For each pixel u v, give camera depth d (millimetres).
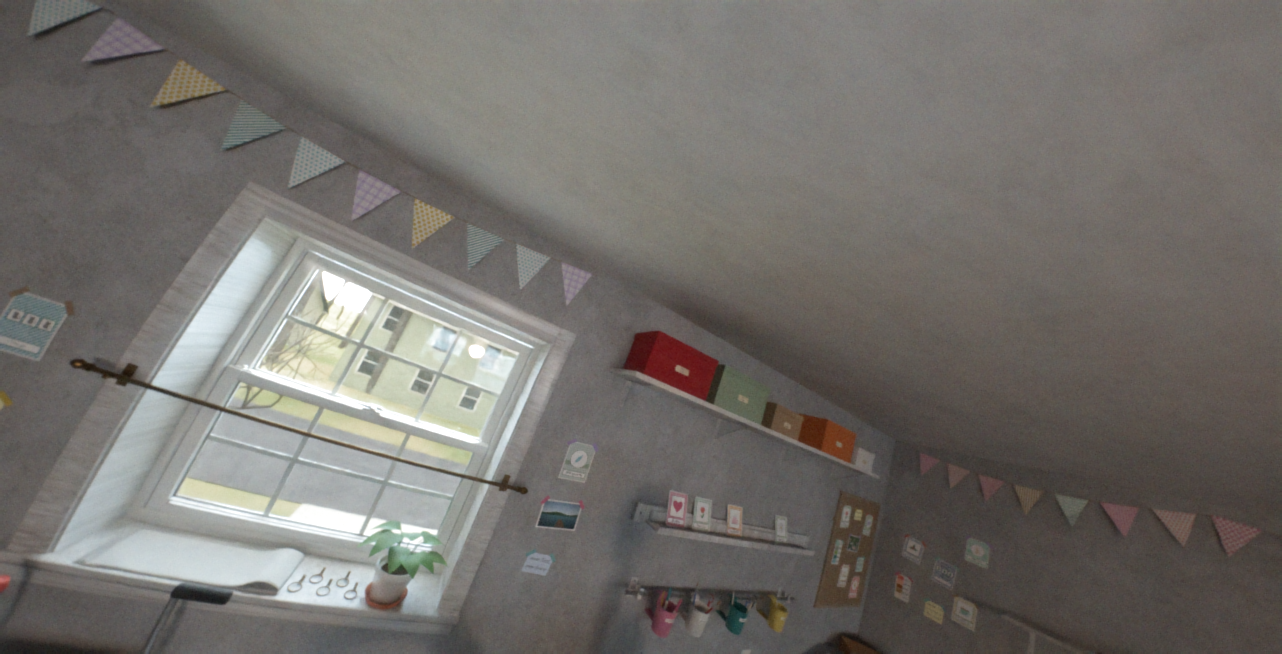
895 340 883
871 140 401
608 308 1232
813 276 749
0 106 526
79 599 549
